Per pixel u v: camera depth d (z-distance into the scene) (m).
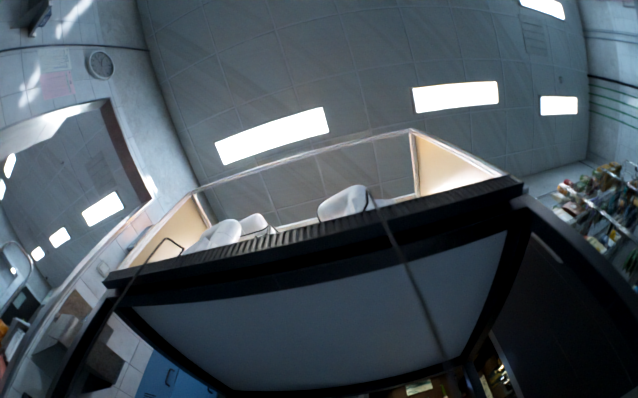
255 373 0.703
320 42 1.742
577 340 0.379
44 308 0.572
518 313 0.823
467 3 1.353
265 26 1.639
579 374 0.310
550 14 1.034
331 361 0.637
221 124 2.129
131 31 1.298
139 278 0.420
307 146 2.277
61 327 0.495
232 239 0.673
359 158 2.347
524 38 1.407
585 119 1.755
